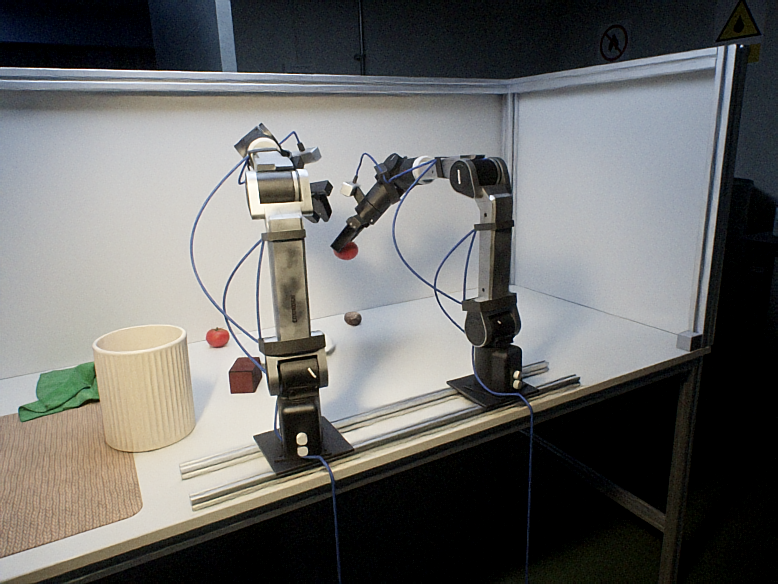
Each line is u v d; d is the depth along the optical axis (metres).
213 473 0.880
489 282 1.013
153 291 1.390
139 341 1.037
